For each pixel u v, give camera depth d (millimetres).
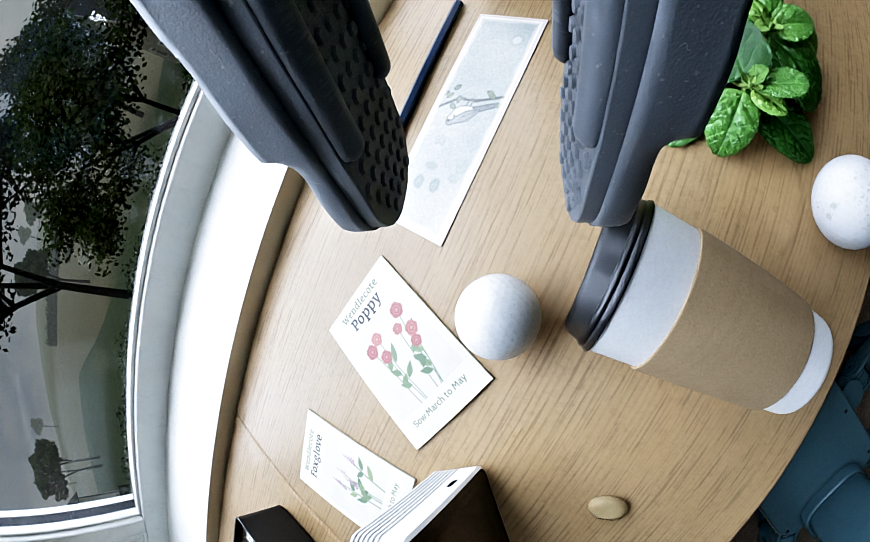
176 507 384
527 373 170
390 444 207
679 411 129
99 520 303
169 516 413
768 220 117
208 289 323
